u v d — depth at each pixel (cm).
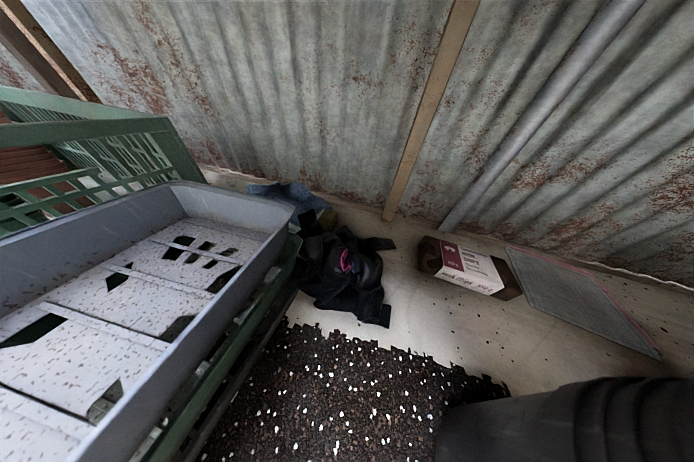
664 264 46.2
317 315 25.8
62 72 46.0
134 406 8.0
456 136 41.7
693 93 27.1
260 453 15.4
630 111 30.9
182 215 23.5
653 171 35.2
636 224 42.6
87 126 21.4
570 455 7.1
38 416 9.4
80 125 20.9
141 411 8.5
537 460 8.3
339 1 32.4
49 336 12.3
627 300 35.8
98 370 11.2
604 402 7.8
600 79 29.0
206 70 48.0
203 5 38.5
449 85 35.9
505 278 30.9
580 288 36.3
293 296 26.0
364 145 48.9
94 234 16.5
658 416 6.3
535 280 36.6
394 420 17.9
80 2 46.1
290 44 38.9
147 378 7.7
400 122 42.5
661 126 31.0
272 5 35.0
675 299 37.8
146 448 12.0
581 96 30.7
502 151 36.7
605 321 30.5
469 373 22.3
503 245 57.5
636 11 21.9
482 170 41.5
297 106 47.8
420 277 34.0
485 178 41.0
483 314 29.2
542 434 8.6
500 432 11.1
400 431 17.4
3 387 10.1
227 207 22.5
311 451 15.8
